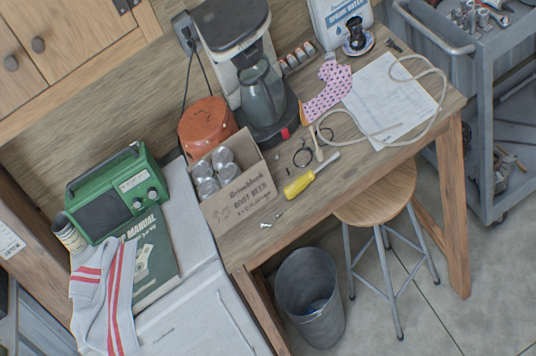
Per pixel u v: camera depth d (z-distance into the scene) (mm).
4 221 1530
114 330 1390
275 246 1376
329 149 1424
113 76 1569
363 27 1657
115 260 1525
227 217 1360
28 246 1608
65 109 1562
